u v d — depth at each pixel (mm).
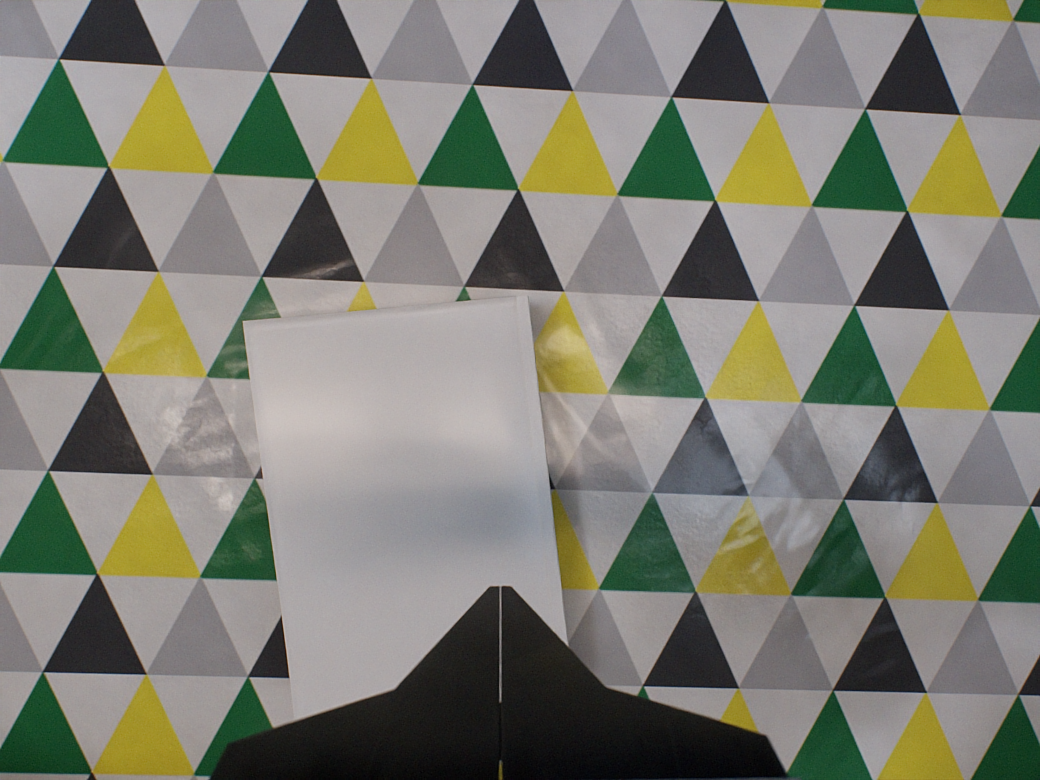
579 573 358
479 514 313
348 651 302
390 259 350
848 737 367
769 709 365
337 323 299
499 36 349
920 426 364
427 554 309
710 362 358
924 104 359
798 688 365
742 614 363
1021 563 368
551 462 356
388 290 350
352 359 301
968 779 370
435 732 79
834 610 365
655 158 354
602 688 90
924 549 366
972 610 368
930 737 369
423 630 309
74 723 349
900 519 365
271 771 73
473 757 75
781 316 359
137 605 349
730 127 355
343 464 300
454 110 349
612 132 353
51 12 339
